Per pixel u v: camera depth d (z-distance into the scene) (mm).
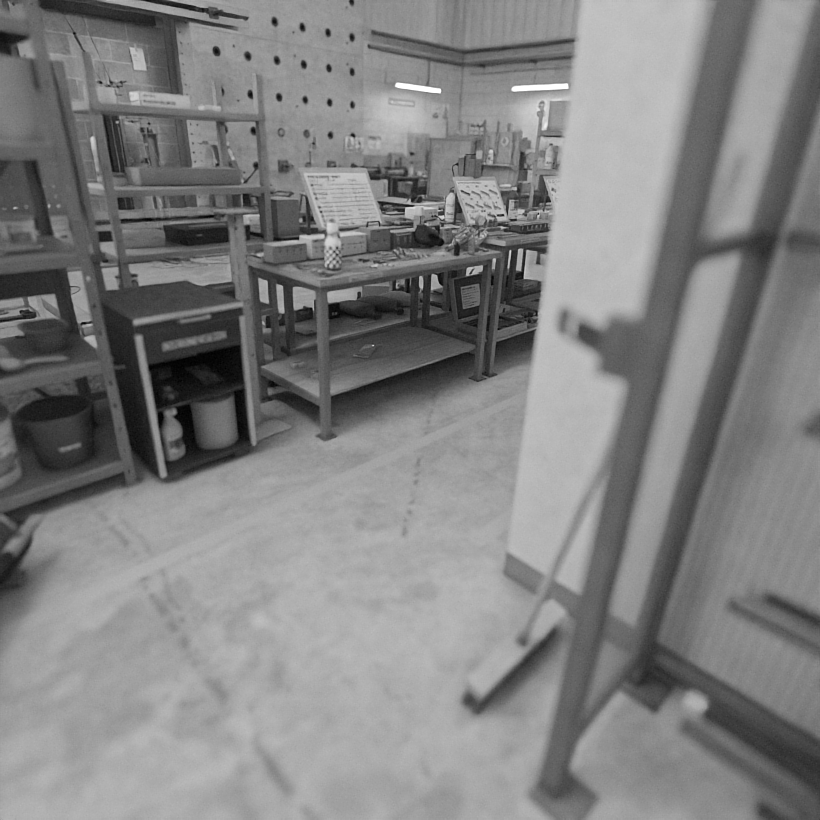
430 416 3018
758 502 1245
